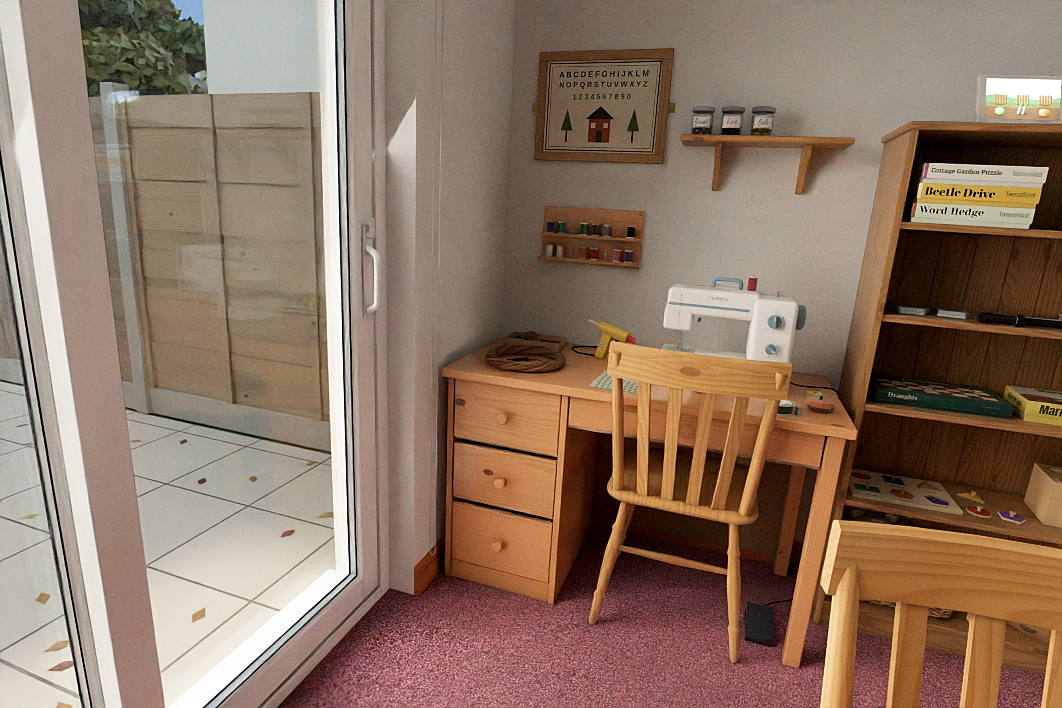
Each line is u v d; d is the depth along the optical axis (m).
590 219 2.086
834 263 1.874
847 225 1.839
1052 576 0.621
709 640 1.733
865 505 1.705
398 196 1.578
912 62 1.692
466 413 1.811
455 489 1.886
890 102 1.731
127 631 1.015
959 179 1.463
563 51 1.985
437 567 1.972
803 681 1.593
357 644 1.642
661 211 2.014
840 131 1.790
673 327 1.754
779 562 2.061
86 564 0.963
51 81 0.795
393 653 1.617
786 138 1.711
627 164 2.018
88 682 1.031
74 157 0.836
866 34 1.714
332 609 1.611
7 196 0.824
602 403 1.658
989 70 1.637
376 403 1.689
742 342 2.020
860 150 1.783
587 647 1.681
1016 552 0.626
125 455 0.972
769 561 2.140
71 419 0.893
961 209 1.477
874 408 1.641
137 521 1.008
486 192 1.997
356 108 1.431
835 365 1.939
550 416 1.719
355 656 1.598
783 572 2.064
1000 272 1.706
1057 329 1.499
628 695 1.518
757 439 1.487
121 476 0.970
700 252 2.002
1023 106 1.501
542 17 2.003
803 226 1.881
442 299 1.790
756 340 1.667
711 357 1.419
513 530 1.847
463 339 1.974
